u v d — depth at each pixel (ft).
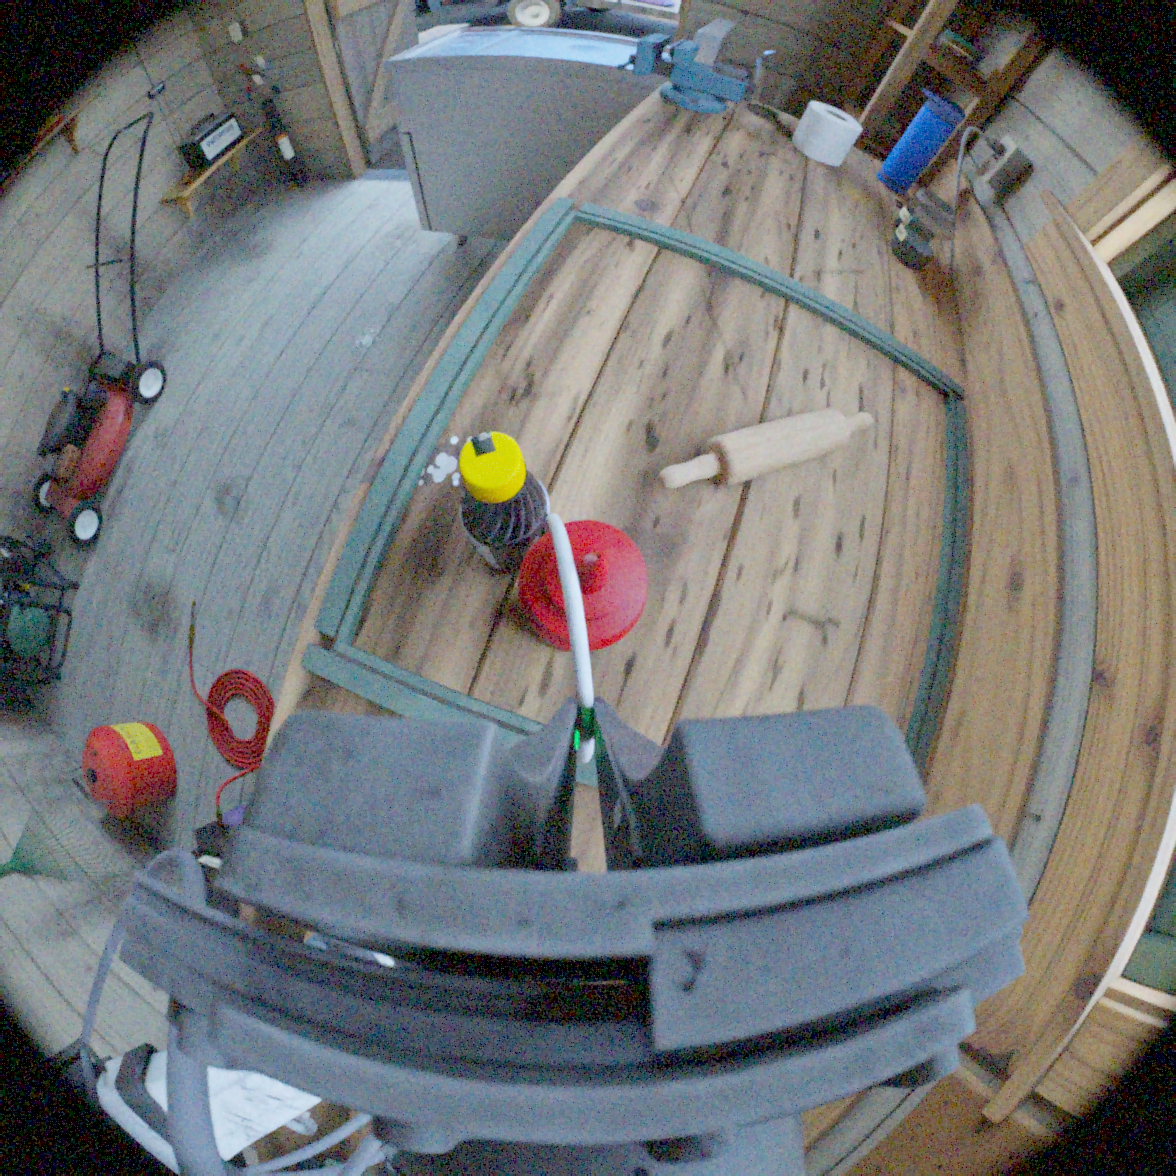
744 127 1.590
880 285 1.442
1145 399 0.501
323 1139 0.219
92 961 1.093
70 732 3.138
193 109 2.008
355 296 4.343
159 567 3.667
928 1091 0.455
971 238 1.332
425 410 1.115
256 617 3.754
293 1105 0.238
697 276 1.319
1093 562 0.803
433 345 4.327
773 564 1.188
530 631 1.101
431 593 1.088
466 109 2.453
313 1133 0.640
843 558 1.215
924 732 1.131
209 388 4.005
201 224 3.955
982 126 1.053
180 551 3.727
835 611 1.189
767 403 1.272
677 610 1.144
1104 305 0.589
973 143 1.215
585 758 0.503
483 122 2.610
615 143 1.431
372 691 1.005
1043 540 0.935
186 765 3.415
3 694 2.443
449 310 4.410
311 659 0.998
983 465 1.278
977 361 1.352
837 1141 0.527
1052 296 0.902
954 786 1.017
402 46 3.121
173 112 1.728
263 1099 0.215
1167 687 0.404
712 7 1.566
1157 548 0.525
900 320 1.418
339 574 1.035
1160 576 0.509
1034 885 0.645
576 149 2.845
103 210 1.946
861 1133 0.493
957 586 1.214
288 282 4.302
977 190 1.320
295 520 3.927
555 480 1.167
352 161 4.320
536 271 1.240
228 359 4.079
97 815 2.640
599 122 2.501
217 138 2.654
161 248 3.495
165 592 3.644
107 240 2.381
